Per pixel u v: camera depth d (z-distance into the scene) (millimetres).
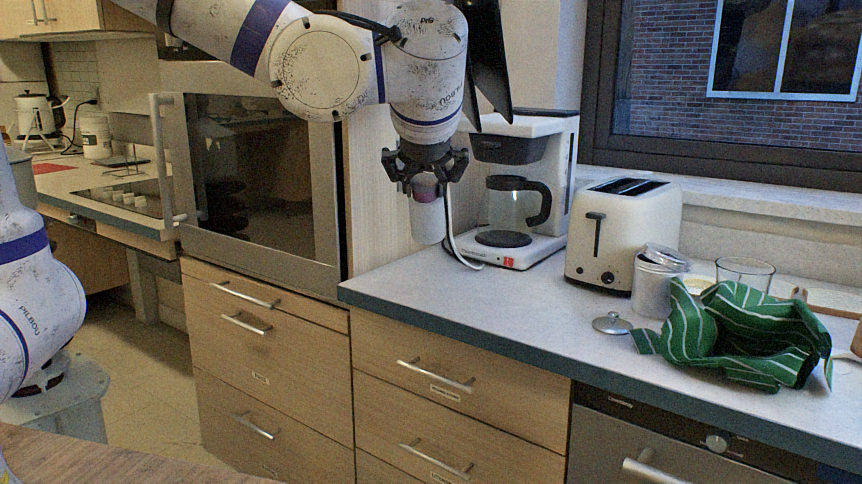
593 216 1100
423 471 1219
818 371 865
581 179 1476
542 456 1023
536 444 1030
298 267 1319
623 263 1112
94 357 2699
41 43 3242
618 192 1147
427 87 720
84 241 2941
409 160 899
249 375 1550
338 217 1232
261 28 558
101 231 1884
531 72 1521
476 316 1054
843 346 939
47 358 791
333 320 1289
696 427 844
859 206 1180
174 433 2148
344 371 1304
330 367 1332
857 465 700
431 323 1068
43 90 3188
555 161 1332
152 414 2264
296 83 550
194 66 1392
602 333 987
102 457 834
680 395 814
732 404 784
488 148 1259
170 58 1445
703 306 1092
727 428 784
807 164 1342
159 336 2902
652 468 846
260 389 1532
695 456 854
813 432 725
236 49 566
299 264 1315
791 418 753
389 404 1237
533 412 1014
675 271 1015
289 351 1415
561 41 1477
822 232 1209
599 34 1557
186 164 1507
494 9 826
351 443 1346
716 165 1455
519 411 1032
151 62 2525
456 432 1136
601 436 943
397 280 1226
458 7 812
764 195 1278
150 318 3042
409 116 769
